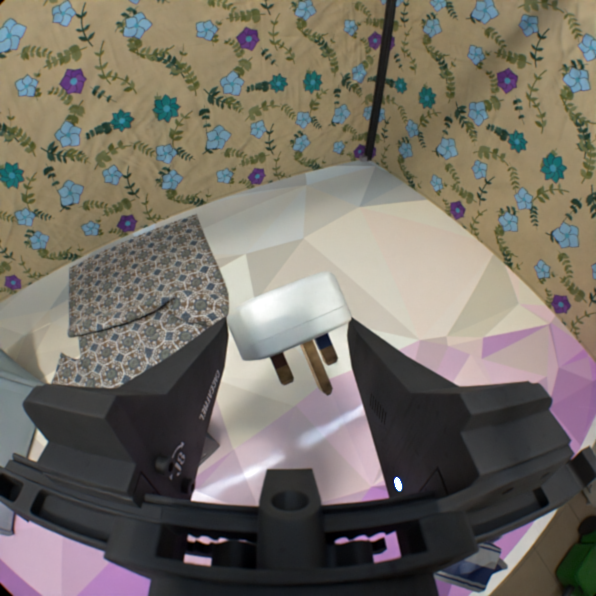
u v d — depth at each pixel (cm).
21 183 36.9
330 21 46.6
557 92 30.7
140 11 29.0
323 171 79.3
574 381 40.3
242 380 41.7
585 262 39.9
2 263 43.0
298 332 9.8
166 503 5.1
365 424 38.1
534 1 22.9
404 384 7.6
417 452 6.7
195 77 44.4
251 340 9.9
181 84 44.0
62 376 38.9
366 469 34.1
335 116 68.6
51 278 52.7
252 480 32.9
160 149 51.8
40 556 19.7
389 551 26.8
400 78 59.7
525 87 35.6
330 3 42.9
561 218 41.8
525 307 51.4
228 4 35.5
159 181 56.9
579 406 37.0
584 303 42.5
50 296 49.5
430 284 54.3
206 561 25.3
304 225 63.6
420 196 73.9
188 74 43.2
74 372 39.7
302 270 55.4
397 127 69.7
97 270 54.1
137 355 42.8
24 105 28.2
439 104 54.9
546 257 48.2
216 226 63.0
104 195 51.0
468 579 20.3
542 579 62.6
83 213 50.5
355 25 49.5
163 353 42.9
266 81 52.5
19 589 14.3
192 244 59.0
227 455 34.8
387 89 65.2
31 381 32.4
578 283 42.7
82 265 55.0
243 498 31.3
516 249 54.7
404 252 59.5
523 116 39.4
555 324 48.7
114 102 39.1
